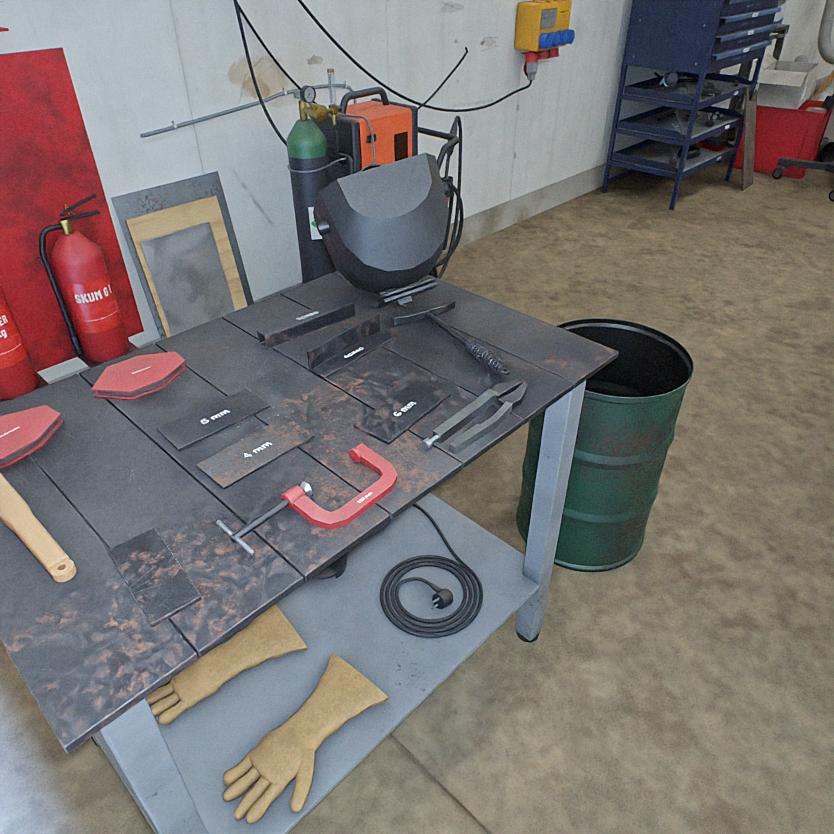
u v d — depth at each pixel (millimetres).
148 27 2103
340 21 2584
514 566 1565
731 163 4577
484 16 3117
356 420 1025
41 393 1092
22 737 1478
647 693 1550
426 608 1471
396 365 1153
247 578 777
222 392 1094
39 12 1884
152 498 888
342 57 2658
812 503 2054
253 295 2835
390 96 2915
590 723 1493
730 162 4579
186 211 2418
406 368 1145
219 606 745
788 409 2453
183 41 2197
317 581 1534
